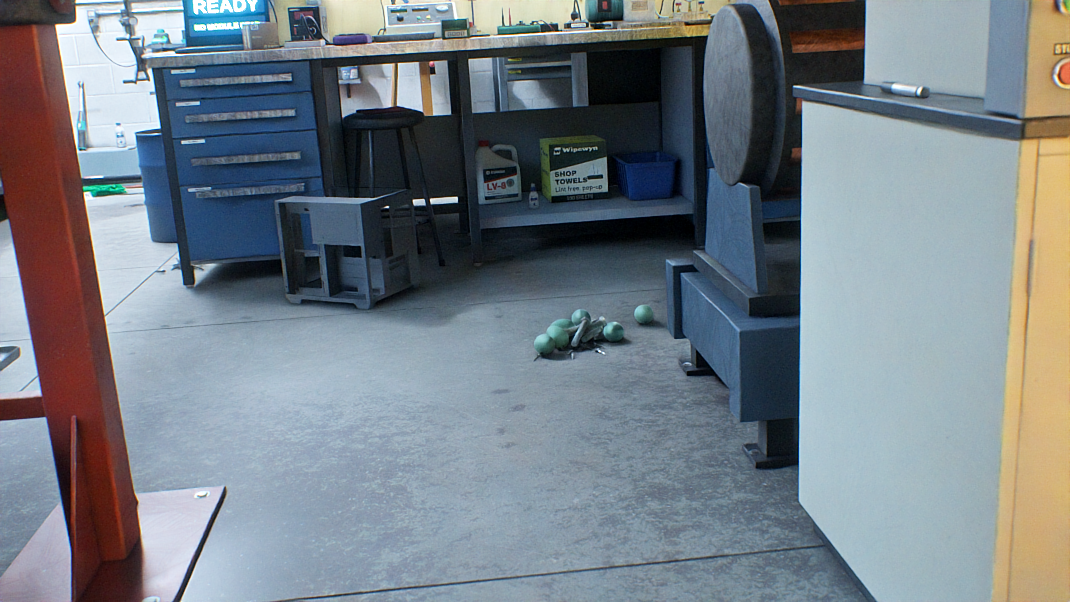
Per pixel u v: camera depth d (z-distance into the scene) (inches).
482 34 166.07
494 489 84.31
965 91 53.05
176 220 156.41
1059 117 42.14
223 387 112.82
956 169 48.22
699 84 159.36
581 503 81.00
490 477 86.59
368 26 178.45
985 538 48.24
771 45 84.02
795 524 75.81
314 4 175.05
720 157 94.44
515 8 180.19
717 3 183.50
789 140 84.03
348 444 95.23
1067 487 47.05
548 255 167.69
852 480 64.24
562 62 258.98
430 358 118.72
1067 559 48.00
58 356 70.93
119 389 114.10
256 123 153.40
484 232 189.28
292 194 156.51
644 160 182.26
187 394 111.23
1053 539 47.65
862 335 60.86
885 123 55.46
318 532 78.71
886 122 55.33
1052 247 44.05
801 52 82.65
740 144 87.86
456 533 77.34
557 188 173.14
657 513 78.67
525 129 184.22
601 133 185.78
